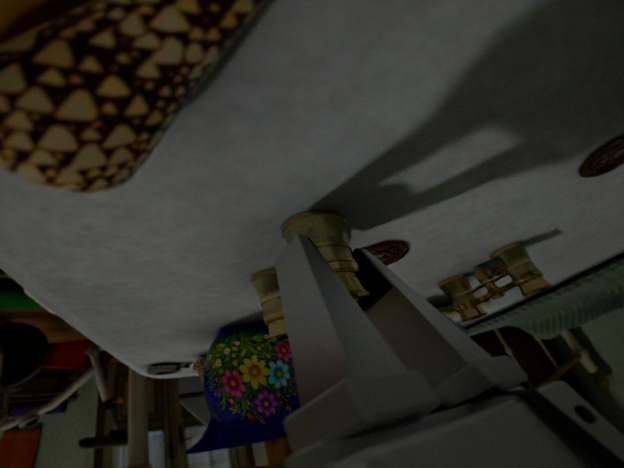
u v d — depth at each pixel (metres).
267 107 0.086
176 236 0.135
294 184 0.120
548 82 0.097
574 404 0.072
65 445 2.174
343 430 0.052
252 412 0.212
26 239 0.114
